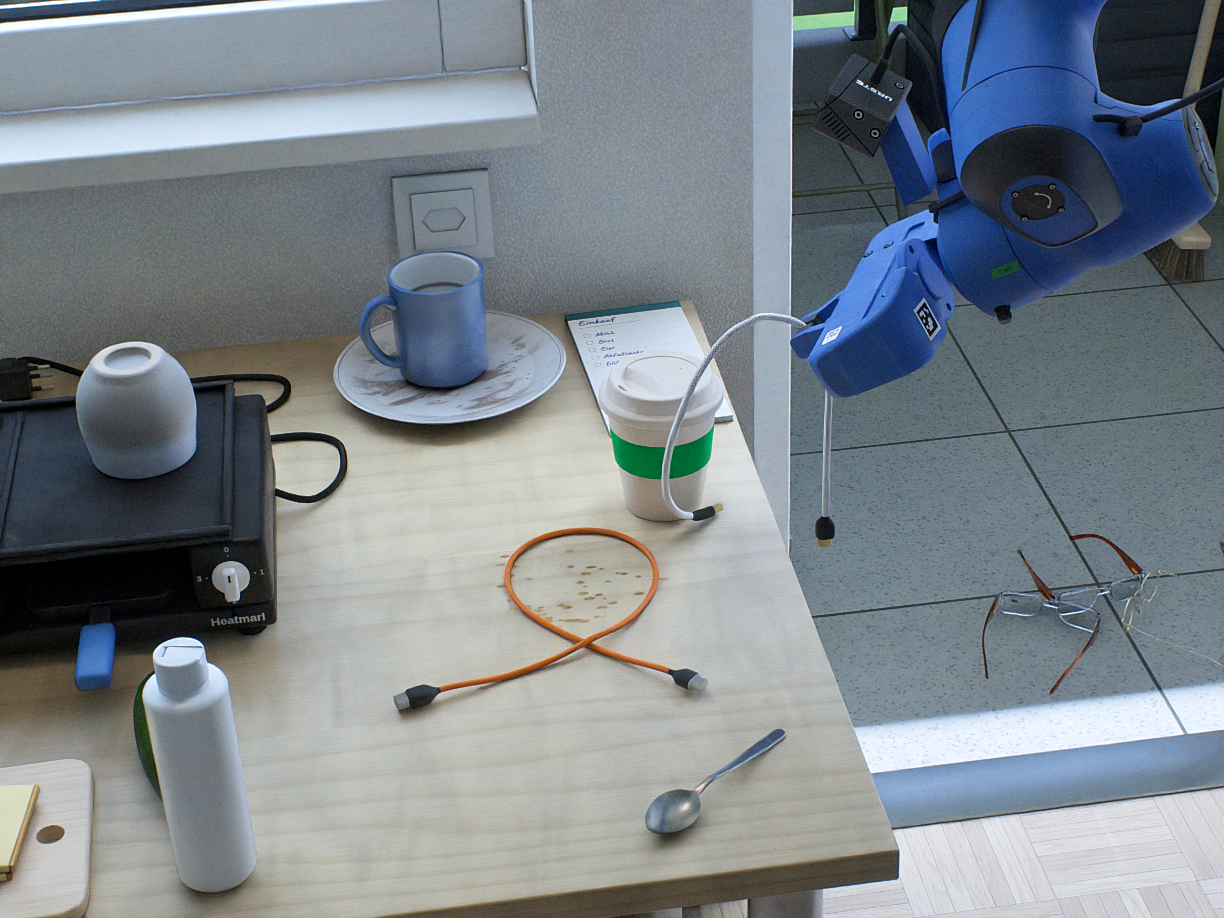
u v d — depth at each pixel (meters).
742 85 1.854
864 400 3.245
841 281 3.584
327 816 1.355
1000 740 2.550
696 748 1.398
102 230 1.840
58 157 1.771
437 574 1.581
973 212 1.407
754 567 1.572
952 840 2.405
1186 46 3.745
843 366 1.415
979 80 1.319
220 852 1.279
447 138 1.809
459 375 1.790
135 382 1.501
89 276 1.861
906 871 2.365
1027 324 3.430
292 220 1.860
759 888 1.308
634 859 1.310
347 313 1.915
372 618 1.536
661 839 1.325
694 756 1.392
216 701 1.230
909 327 1.403
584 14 1.799
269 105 1.849
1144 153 1.318
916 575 2.848
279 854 1.327
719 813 1.343
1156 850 2.378
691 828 1.332
